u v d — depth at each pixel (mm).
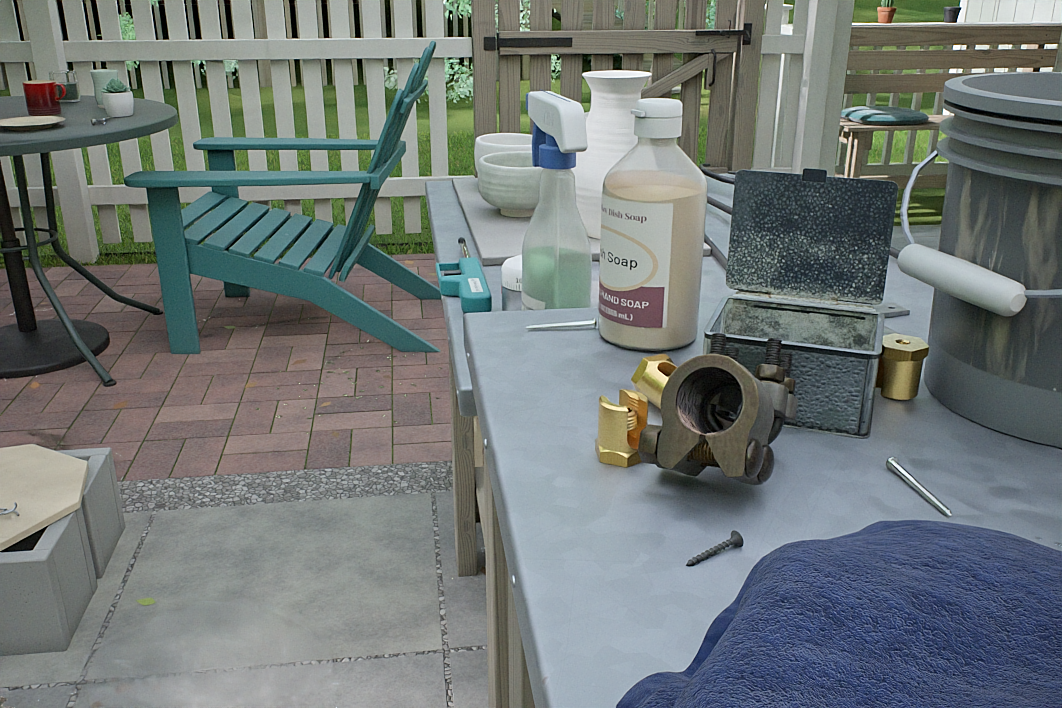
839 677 295
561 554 438
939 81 4713
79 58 3699
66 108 2899
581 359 657
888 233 580
